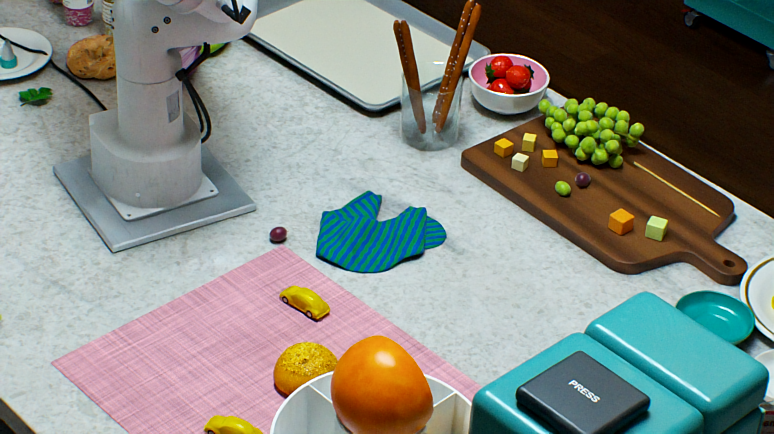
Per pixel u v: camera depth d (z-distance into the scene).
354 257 2.024
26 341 1.873
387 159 2.207
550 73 4.187
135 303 1.938
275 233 2.037
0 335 1.879
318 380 1.645
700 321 1.956
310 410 1.653
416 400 1.502
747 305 1.963
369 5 2.533
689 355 1.232
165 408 1.795
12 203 2.085
